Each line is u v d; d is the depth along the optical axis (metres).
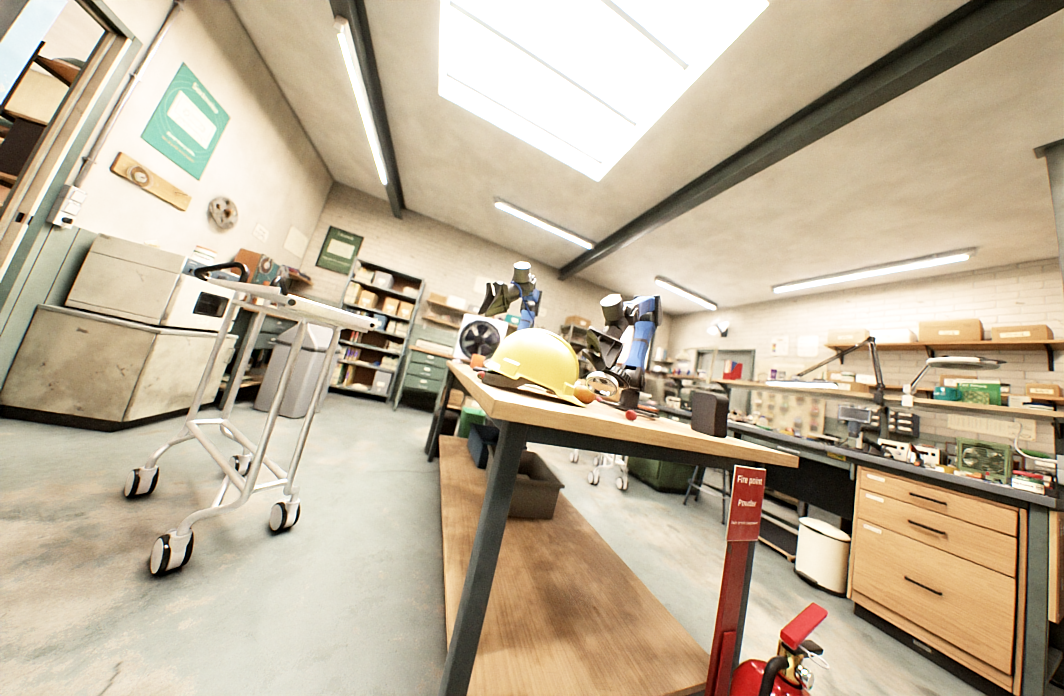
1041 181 1.464
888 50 1.165
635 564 1.284
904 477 1.195
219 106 1.764
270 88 2.122
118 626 0.559
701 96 1.580
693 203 2.204
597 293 4.916
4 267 1.042
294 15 1.628
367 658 0.640
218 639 0.594
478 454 1.562
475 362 1.565
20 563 0.613
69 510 0.796
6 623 0.500
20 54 0.475
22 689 0.425
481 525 0.437
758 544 1.807
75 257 1.274
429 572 0.953
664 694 0.538
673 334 5.421
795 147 1.554
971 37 0.940
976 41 0.945
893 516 1.185
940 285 2.454
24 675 0.441
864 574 1.216
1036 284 1.974
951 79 1.188
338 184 3.513
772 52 1.297
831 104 1.402
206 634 0.596
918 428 2.366
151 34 1.296
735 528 0.524
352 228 3.548
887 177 1.736
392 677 0.614
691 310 5.035
